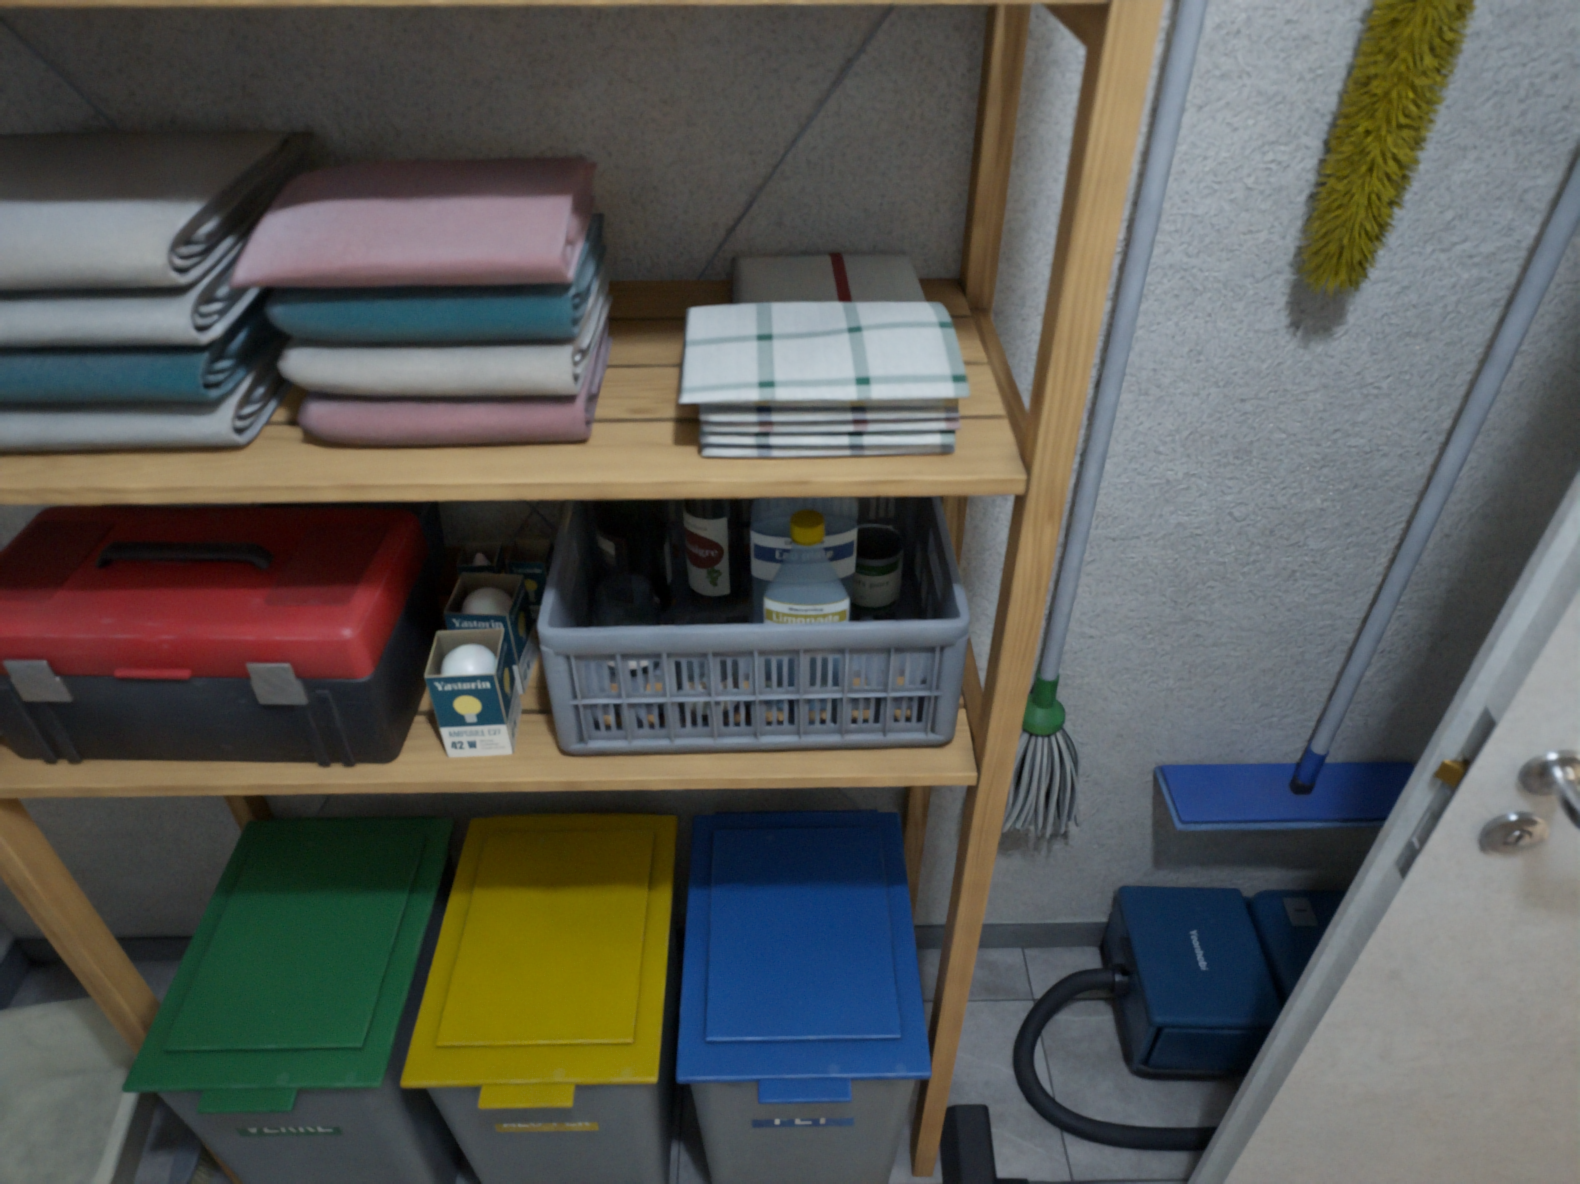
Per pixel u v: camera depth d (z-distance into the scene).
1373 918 1.056
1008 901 1.875
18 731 1.050
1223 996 1.655
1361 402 1.261
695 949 1.396
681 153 1.069
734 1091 1.305
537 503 1.324
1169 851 1.794
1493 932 1.041
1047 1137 1.690
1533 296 1.096
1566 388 1.254
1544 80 1.040
